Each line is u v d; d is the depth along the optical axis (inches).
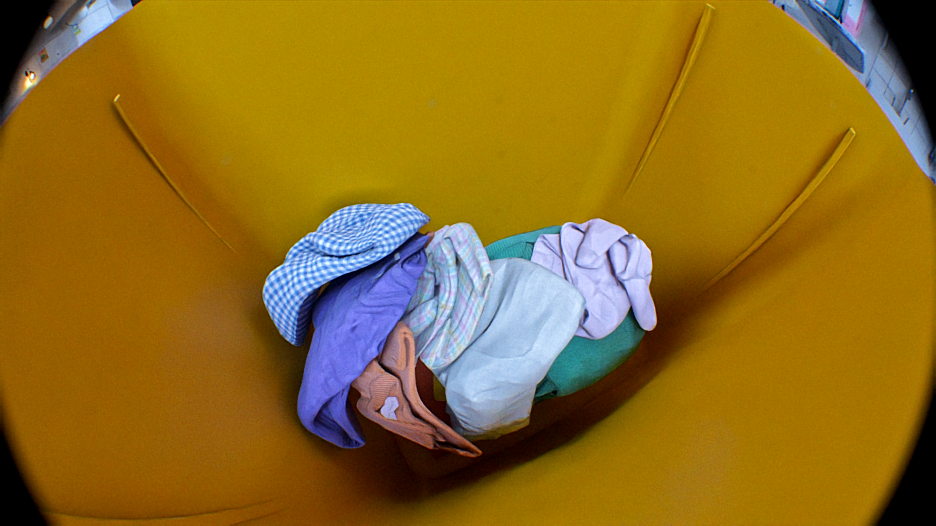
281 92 7.80
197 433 3.91
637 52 11.57
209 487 3.36
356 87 9.01
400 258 9.80
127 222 3.67
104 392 2.06
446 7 7.73
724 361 8.20
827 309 3.98
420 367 18.42
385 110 10.28
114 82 2.80
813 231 6.89
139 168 4.19
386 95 9.78
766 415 3.43
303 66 7.49
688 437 5.33
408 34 8.14
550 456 11.26
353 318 8.38
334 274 8.47
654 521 3.18
